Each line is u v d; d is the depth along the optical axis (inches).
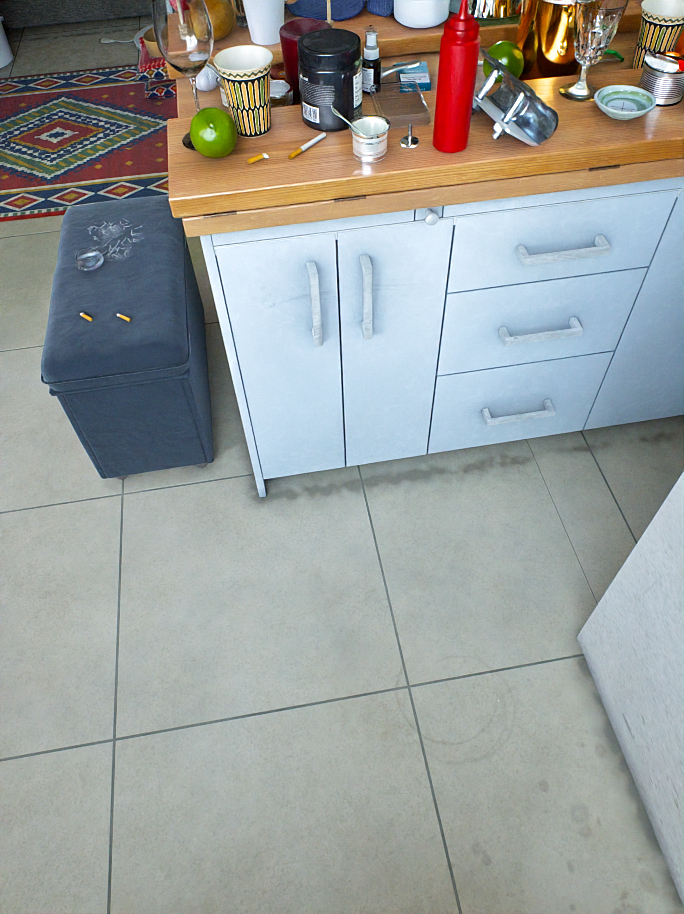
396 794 49.53
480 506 64.48
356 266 45.82
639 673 46.16
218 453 69.23
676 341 57.67
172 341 54.37
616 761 50.48
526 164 40.69
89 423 58.85
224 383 75.20
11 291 86.01
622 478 65.99
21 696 54.64
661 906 44.97
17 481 67.75
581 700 53.25
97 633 57.75
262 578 60.48
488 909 45.13
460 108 38.49
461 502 64.81
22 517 65.13
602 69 49.93
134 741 52.29
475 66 37.08
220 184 39.33
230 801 49.55
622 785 49.48
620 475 66.22
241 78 39.19
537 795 49.24
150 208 65.63
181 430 61.62
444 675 54.76
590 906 45.08
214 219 40.07
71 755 51.79
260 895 45.96
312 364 52.48
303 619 58.01
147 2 132.35
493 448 68.66
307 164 40.40
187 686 54.78
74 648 56.99
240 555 61.96
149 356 54.00
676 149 41.61
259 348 50.22
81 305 56.79
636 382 61.25
